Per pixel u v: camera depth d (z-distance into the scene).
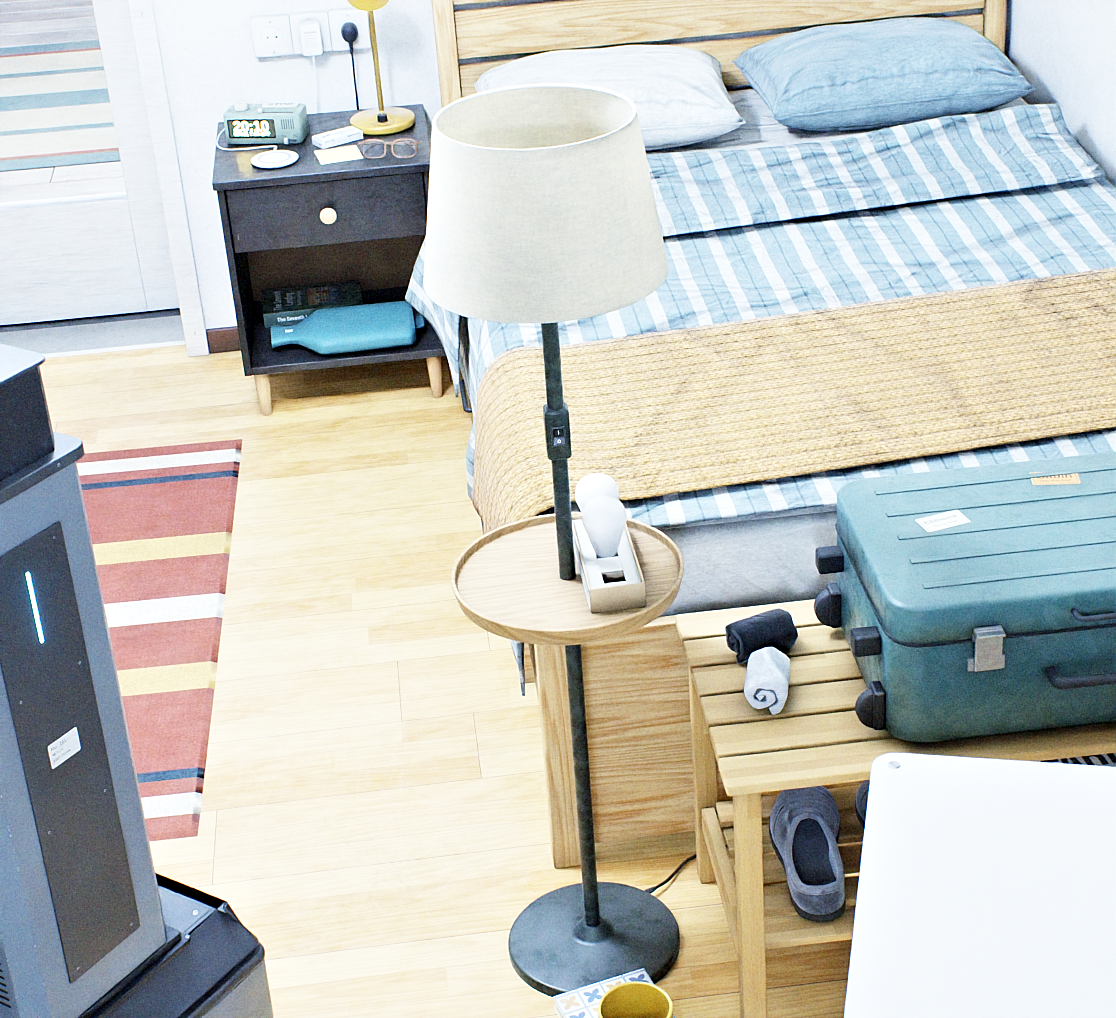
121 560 4.190
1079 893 1.800
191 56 4.728
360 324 4.697
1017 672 2.664
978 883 1.819
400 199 4.507
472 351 3.915
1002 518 2.786
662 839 3.315
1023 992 1.700
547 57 4.580
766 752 2.740
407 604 3.984
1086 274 3.668
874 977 1.724
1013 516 2.789
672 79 4.432
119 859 2.632
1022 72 4.811
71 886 2.569
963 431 3.189
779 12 4.776
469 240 2.470
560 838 3.240
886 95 4.441
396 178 4.484
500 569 2.840
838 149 4.249
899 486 2.880
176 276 4.944
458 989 3.045
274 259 4.939
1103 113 4.307
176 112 4.783
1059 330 3.478
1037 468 2.900
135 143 5.077
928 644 2.628
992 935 1.760
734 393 3.350
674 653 3.119
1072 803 1.907
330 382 4.870
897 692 2.679
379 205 4.508
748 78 4.693
